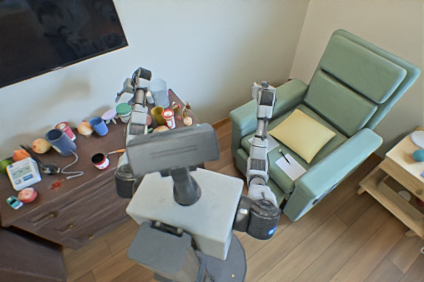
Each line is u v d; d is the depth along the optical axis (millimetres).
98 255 1651
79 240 1552
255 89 1066
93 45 1123
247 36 1801
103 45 1151
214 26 1557
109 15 1077
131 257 525
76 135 1396
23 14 897
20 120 1216
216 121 2333
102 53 1174
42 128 1316
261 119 985
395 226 1797
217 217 627
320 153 1656
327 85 1691
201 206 645
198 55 1642
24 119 1225
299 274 1592
